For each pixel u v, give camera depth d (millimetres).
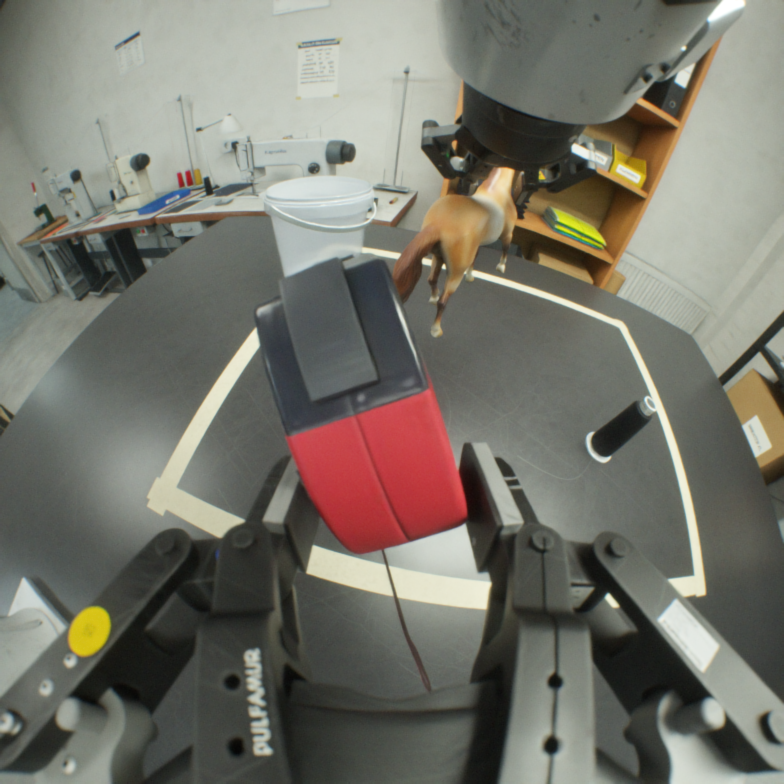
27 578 136
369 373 58
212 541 53
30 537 172
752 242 622
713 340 1056
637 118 531
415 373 60
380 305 60
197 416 343
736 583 209
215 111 884
